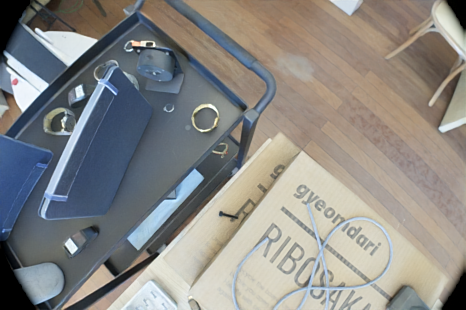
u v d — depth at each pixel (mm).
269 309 318
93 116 312
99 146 349
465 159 1321
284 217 349
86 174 338
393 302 309
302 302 318
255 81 1389
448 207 1246
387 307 312
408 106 1389
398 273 333
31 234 423
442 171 1297
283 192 358
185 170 465
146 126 484
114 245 396
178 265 380
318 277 331
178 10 484
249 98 1362
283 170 408
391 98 1396
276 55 1435
